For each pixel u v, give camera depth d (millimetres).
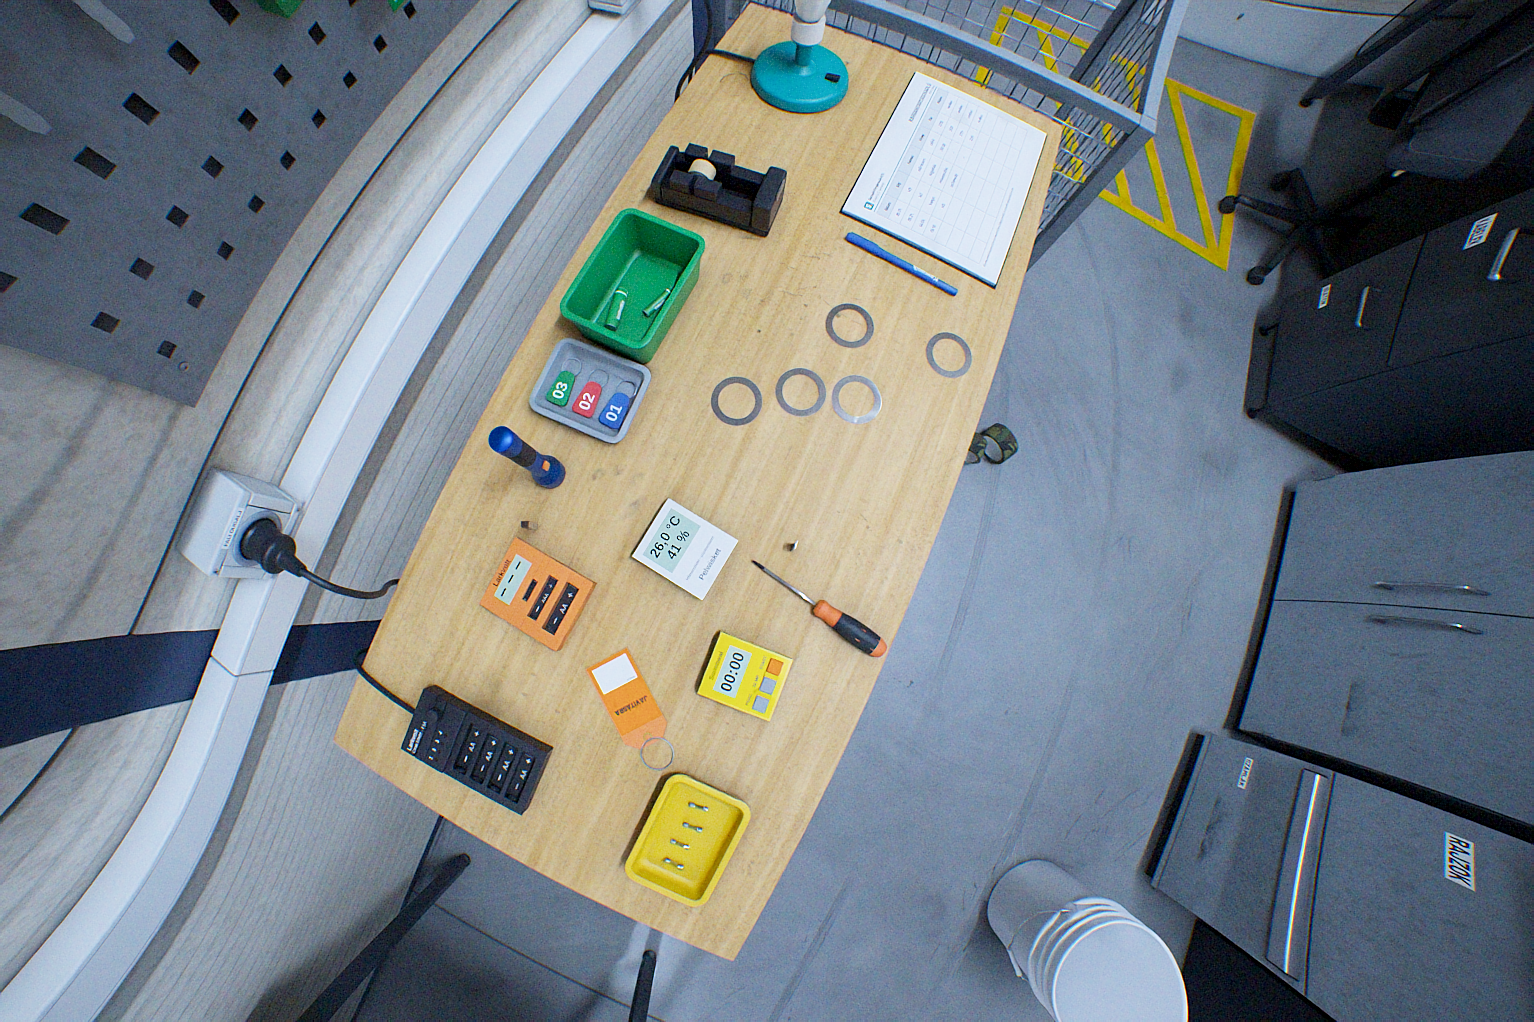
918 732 1392
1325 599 1214
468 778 527
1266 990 1104
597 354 608
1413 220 1650
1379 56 1605
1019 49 1799
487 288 649
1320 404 1293
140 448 305
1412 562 1087
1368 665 1078
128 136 226
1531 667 923
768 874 528
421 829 1213
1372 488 1214
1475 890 818
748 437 608
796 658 568
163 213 251
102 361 252
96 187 223
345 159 352
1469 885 822
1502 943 795
